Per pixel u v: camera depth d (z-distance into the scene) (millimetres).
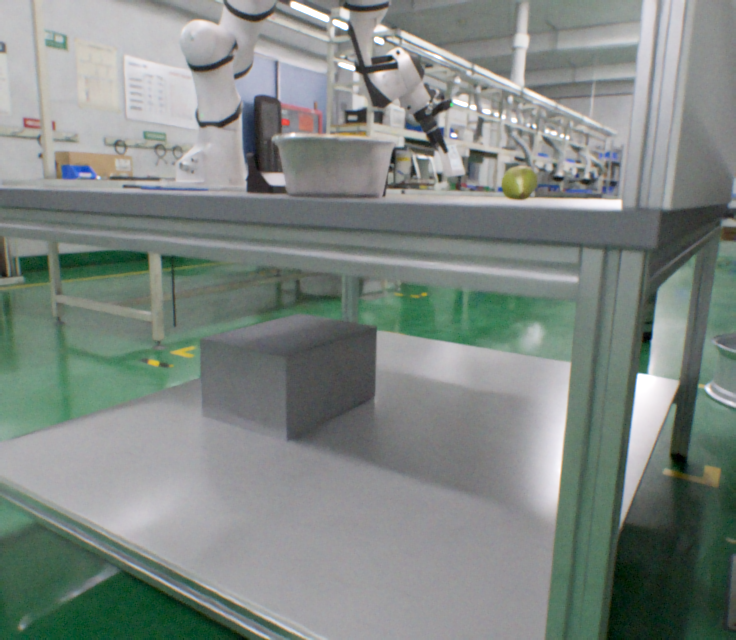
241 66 1549
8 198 953
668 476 1726
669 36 439
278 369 1296
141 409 1489
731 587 1236
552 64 12469
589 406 528
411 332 3415
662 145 452
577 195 6843
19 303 3955
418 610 798
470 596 828
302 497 1083
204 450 1266
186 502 1056
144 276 5261
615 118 14222
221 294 4473
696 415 2218
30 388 2329
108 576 1224
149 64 6117
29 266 5365
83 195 847
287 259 679
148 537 948
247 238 708
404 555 918
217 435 1344
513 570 888
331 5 8434
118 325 3407
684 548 1373
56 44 5319
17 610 1121
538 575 878
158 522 991
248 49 1531
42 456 1220
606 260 507
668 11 443
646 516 1506
